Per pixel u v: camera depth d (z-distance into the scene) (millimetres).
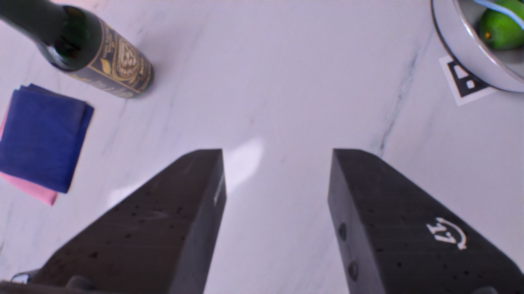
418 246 65
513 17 254
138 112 358
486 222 314
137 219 79
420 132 325
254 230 340
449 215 74
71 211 364
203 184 92
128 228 75
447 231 69
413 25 329
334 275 330
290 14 344
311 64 339
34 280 60
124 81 297
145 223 77
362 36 334
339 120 334
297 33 342
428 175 323
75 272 62
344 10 337
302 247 334
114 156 360
